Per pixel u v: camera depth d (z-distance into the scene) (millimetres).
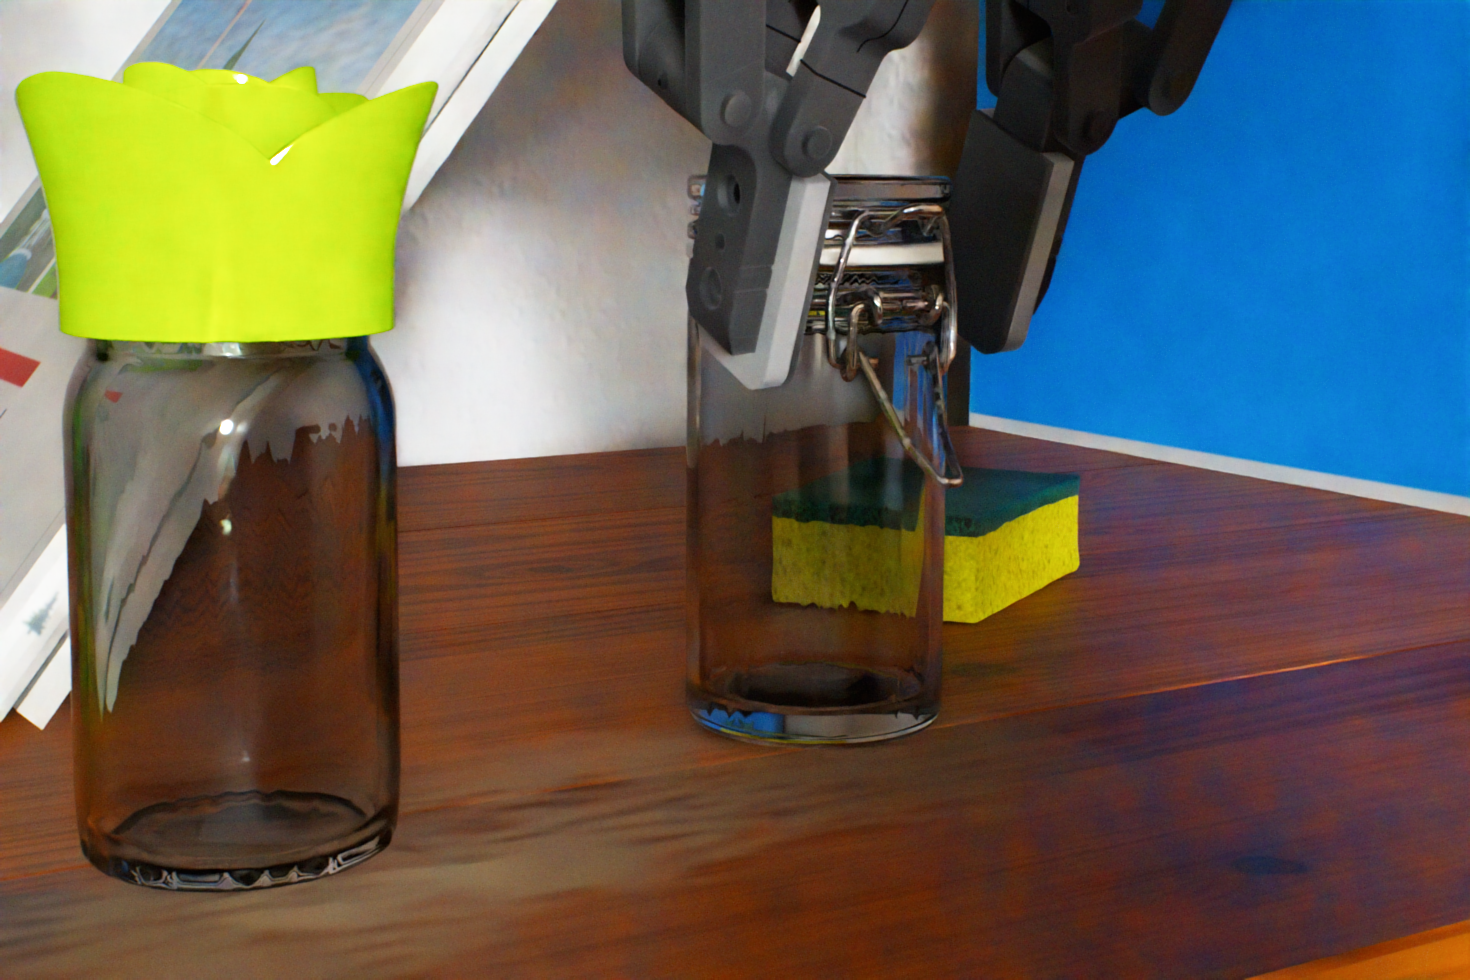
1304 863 333
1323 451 712
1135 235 786
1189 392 766
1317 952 295
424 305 860
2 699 397
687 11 325
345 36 468
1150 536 624
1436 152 666
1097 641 486
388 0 461
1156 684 447
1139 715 421
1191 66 392
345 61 456
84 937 294
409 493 693
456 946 295
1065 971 288
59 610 401
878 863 331
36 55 771
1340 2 696
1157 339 778
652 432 922
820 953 293
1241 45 735
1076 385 818
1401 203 678
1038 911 311
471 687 439
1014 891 319
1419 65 669
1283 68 719
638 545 603
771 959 291
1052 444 826
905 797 366
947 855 335
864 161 965
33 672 401
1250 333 738
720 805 360
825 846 339
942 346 382
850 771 381
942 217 371
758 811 357
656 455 786
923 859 333
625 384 912
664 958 291
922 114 979
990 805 362
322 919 302
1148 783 375
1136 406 790
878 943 297
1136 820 354
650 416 920
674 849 334
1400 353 682
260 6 542
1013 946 297
